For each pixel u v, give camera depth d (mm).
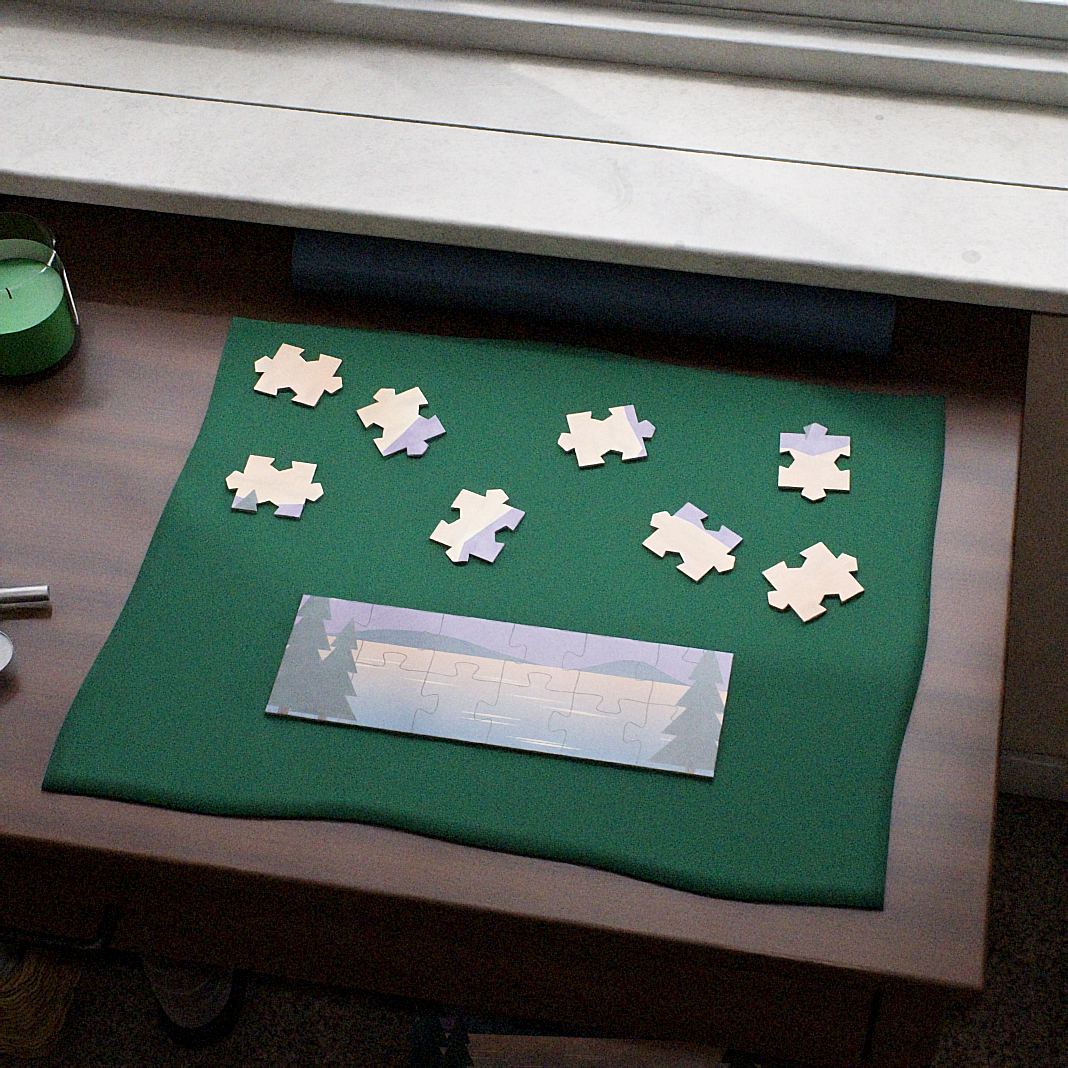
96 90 1567
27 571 1394
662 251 1452
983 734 1295
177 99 1558
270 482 1429
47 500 1431
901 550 1382
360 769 1289
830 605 1356
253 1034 1904
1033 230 1448
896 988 1207
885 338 1453
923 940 1210
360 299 1541
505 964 1299
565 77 1561
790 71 1547
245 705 1321
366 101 1551
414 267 1494
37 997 1810
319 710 1314
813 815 1260
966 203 1467
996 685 1317
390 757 1294
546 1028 1845
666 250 1452
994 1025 1890
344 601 1366
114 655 1347
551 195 1483
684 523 1398
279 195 1491
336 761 1293
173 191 1499
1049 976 1918
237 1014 1903
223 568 1388
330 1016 1913
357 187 1494
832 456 1429
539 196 1483
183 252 1576
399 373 1491
